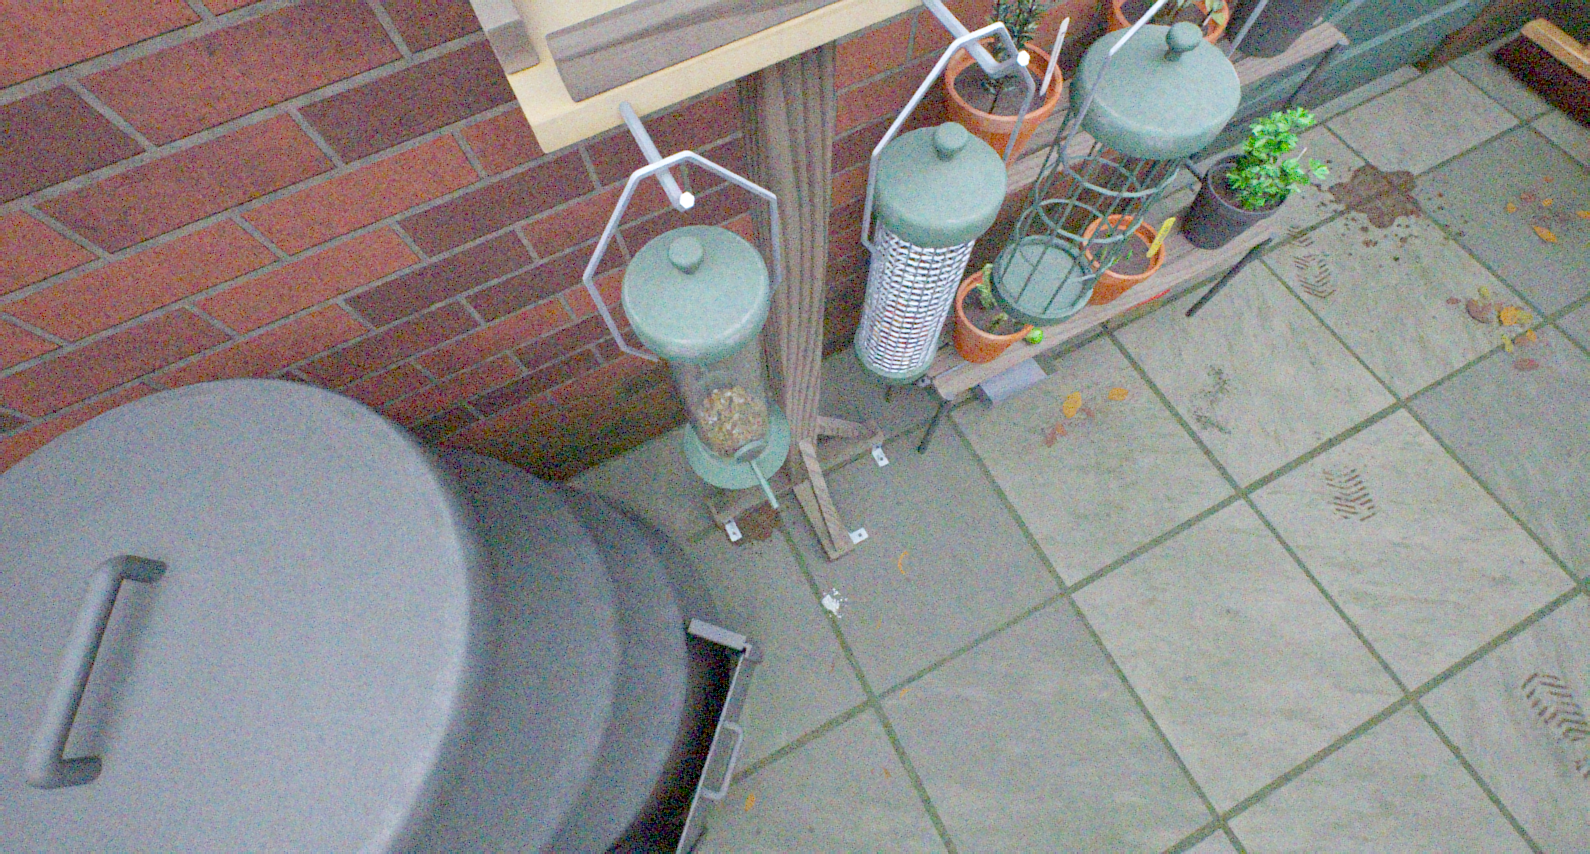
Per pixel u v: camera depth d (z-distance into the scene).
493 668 0.553
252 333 0.742
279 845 0.437
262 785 0.447
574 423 1.257
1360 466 1.391
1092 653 1.272
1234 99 0.362
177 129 0.539
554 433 1.253
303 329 0.770
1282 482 1.384
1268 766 1.187
